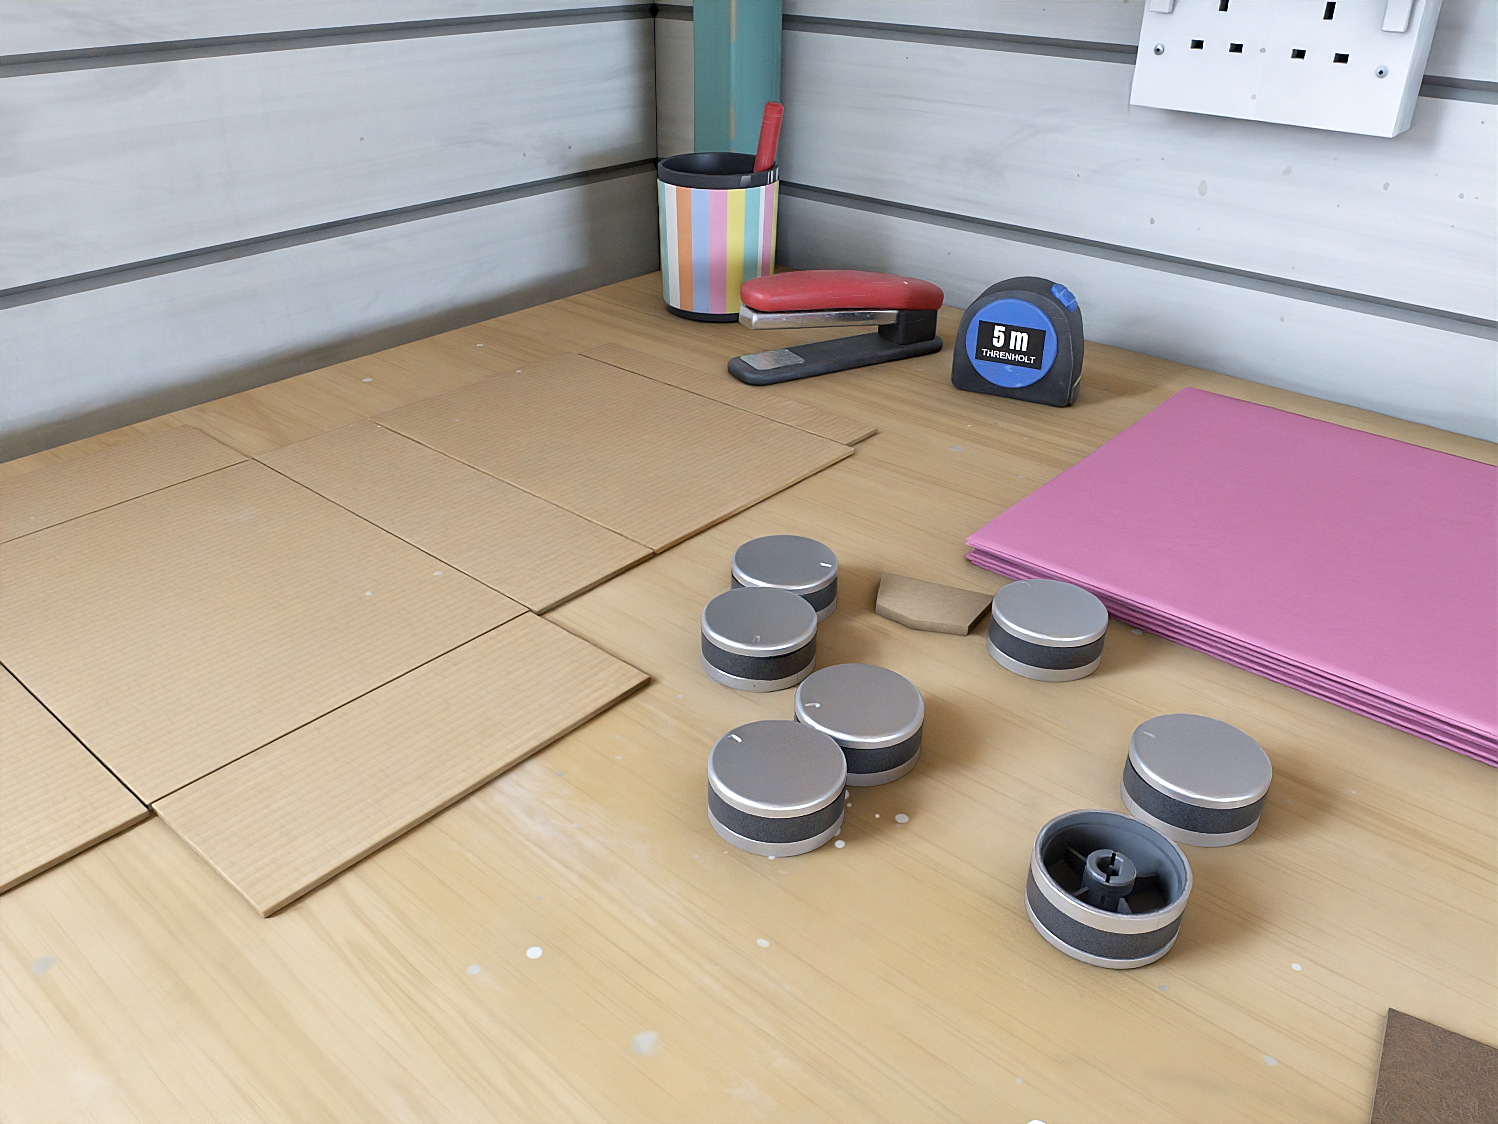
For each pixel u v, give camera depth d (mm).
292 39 731
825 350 744
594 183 953
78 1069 292
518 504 562
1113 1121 284
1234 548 509
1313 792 391
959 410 681
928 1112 286
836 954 329
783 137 903
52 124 640
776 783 361
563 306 843
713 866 358
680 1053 300
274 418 658
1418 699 414
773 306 690
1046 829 344
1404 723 416
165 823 371
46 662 442
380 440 626
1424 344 662
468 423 647
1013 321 671
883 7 807
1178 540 515
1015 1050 302
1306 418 639
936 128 814
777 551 489
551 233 936
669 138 979
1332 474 577
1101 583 482
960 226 833
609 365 730
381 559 514
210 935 331
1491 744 399
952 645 466
